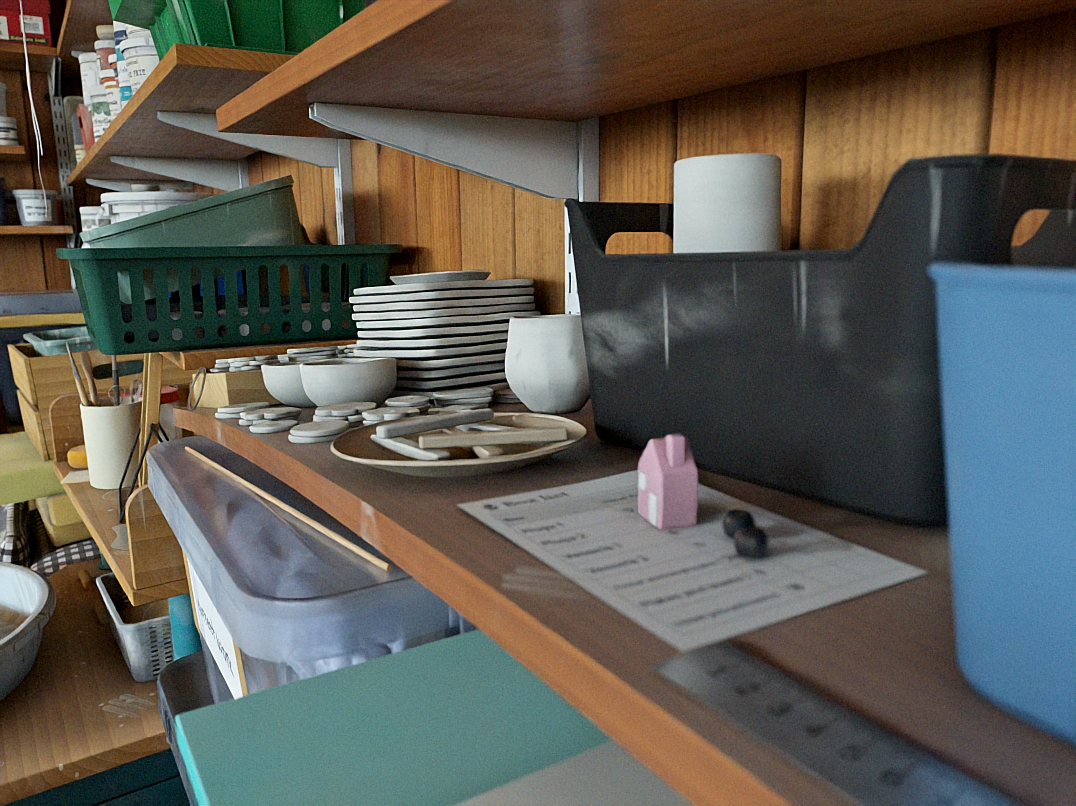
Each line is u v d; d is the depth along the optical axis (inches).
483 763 11.60
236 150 56.50
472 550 11.95
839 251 12.28
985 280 6.91
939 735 7.45
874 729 7.47
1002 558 7.35
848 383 12.63
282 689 13.60
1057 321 6.53
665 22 14.13
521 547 12.02
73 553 59.15
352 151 44.16
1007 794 6.69
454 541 12.34
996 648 7.60
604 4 13.00
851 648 8.97
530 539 12.22
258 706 13.11
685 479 12.53
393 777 11.32
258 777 11.36
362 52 16.02
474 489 15.06
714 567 11.15
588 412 22.67
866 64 17.78
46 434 59.70
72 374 60.22
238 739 12.24
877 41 15.71
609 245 26.12
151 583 34.86
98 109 57.55
